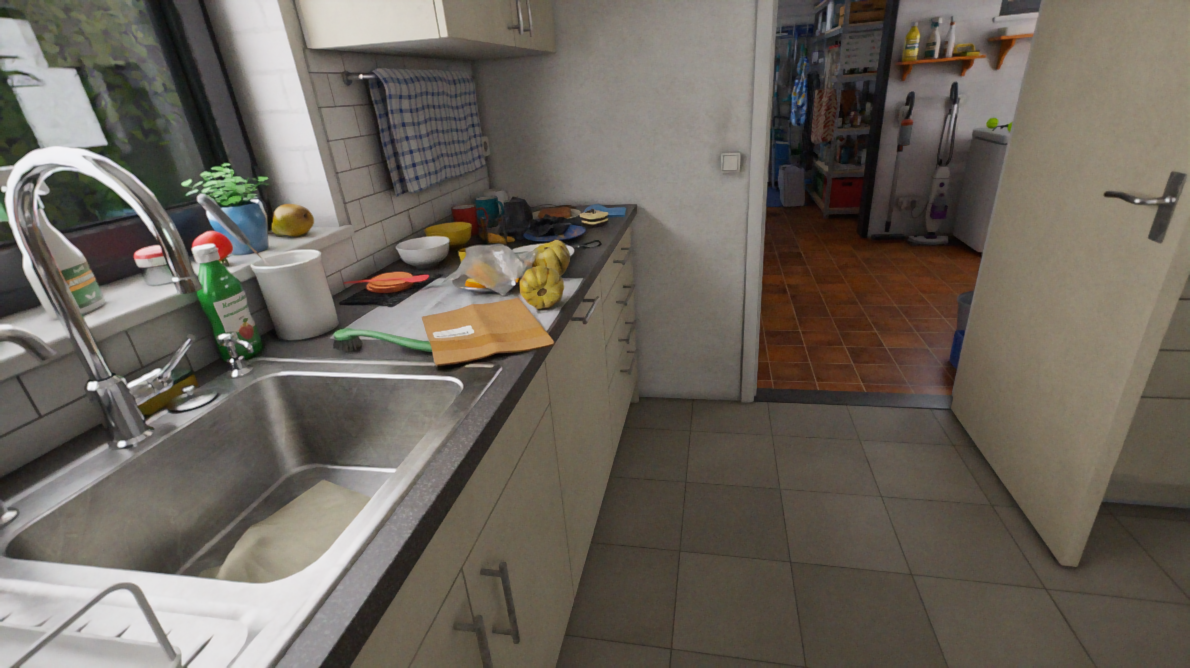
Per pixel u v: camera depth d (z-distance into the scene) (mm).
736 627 1484
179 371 946
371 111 1517
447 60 1930
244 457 949
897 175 4463
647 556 1723
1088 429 1484
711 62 1975
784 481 1997
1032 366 1744
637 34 1982
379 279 1363
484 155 2135
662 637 1471
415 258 1498
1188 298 1475
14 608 559
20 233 686
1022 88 1927
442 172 1750
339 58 1390
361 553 584
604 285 1746
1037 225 1733
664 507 1916
